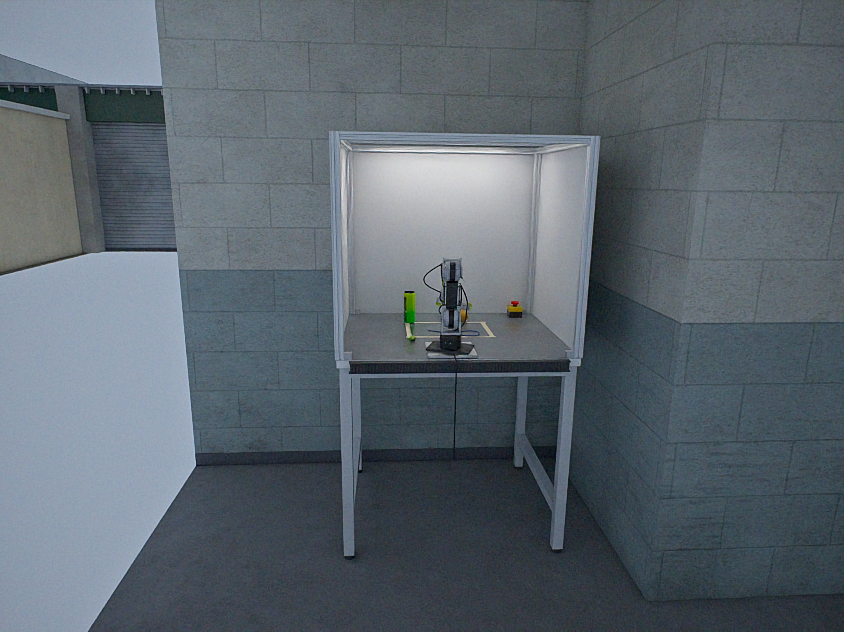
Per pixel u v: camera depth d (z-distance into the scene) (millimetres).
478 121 2900
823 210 1896
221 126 2818
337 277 2146
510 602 2203
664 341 2070
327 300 3061
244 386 3141
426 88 2845
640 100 2253
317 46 2764
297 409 3194
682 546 2168
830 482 2148
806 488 2147
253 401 3165
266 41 2743
